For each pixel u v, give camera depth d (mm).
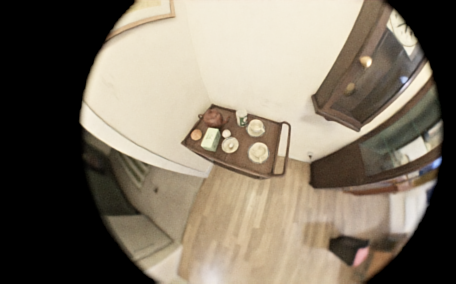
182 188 829
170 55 244
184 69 359
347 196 993
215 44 325
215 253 490
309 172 1187
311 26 195
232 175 1044
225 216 770
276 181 1075
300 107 539
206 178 966
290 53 310
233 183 994
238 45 323
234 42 312
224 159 479
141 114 216
